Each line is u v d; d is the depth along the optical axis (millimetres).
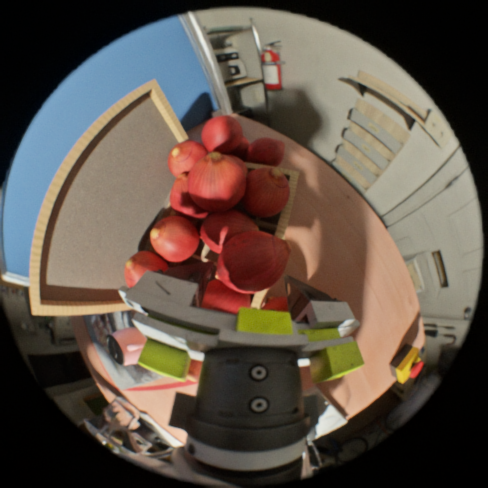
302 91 411
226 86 455
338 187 227
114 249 151
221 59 276
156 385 194
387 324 142
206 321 67
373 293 169
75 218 82
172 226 168
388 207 499
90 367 239
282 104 618
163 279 87
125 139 103
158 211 220
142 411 162
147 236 212
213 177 122
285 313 69
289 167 258
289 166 259
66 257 76
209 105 319
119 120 77
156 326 57
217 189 129
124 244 168
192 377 92
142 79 112
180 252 178
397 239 523
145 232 205
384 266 174
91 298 116
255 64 364
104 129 67
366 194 622
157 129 139
